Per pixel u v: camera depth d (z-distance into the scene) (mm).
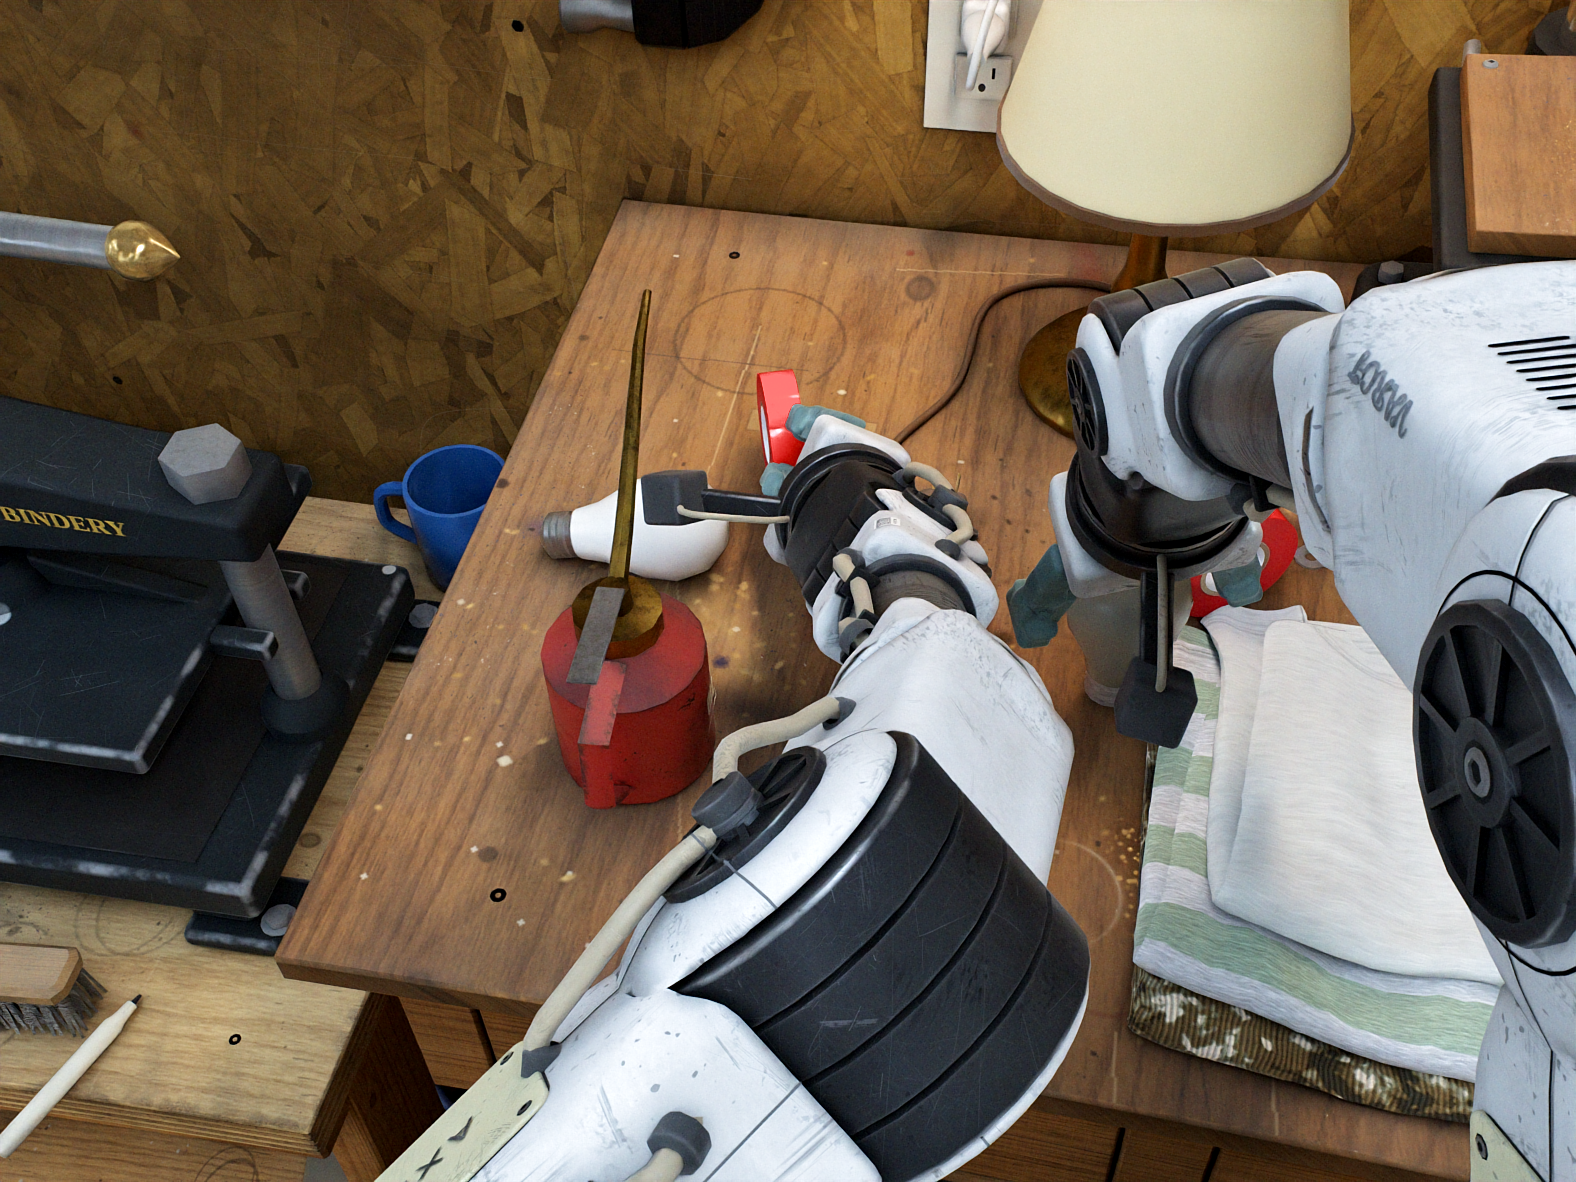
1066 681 844
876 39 1012
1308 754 772
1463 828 263
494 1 1048
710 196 1121
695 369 1014
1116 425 528
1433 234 774
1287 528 834
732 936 358
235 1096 1036
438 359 1290
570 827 795
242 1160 1462
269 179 1193
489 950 753
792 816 372
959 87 1016
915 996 359
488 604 891
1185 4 753
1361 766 770
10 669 1036
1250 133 784
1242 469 456
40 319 1351
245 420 1390
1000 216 1086
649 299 767
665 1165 347
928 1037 360
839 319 1040
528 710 843
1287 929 704
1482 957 689
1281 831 741
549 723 837
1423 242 1043
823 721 452
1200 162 790
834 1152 364
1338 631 850
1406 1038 686
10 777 1119
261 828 1086
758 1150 359
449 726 838
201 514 963
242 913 1077
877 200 1096
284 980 1086
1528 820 238
